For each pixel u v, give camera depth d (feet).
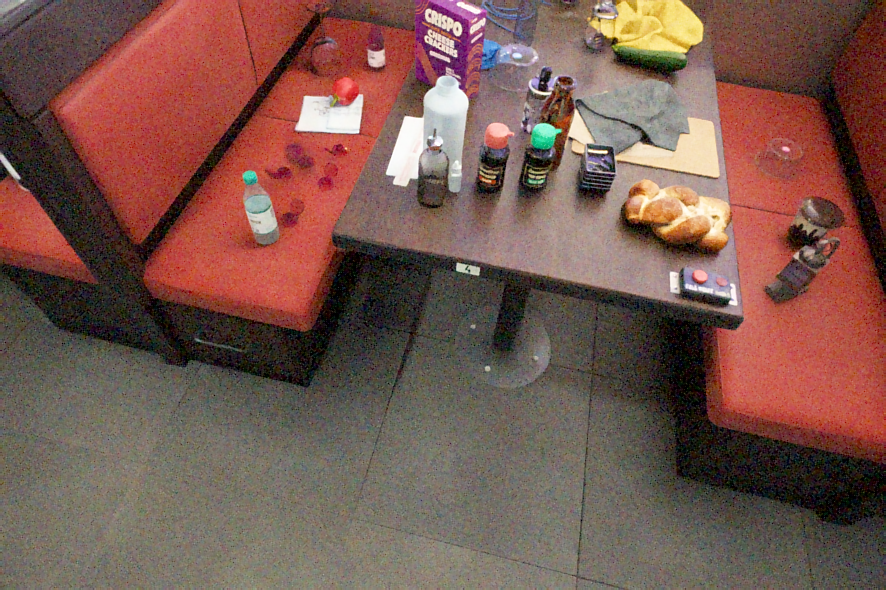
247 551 4.651
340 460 5.148
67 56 3.382
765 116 6.151
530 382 5.727
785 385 4.122
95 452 5.085
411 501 4.960
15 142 3.398
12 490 4.854
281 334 4.792
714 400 4.214
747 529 4.950
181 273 4.497
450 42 4.147
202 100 4.632
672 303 3.382
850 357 4.302
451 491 5.028
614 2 5.640
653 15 5.368
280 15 5.629
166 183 4.394
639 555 4.777
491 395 5.618
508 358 5.840
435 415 5.461
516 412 5.520
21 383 5.459
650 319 6.276
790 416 4.008
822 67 6.308
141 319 4.968
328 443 5.240
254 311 4.480
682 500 5.076
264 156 5.371
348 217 3.674
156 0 4.028
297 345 4.992
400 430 5.352
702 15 5.564
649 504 5.040
